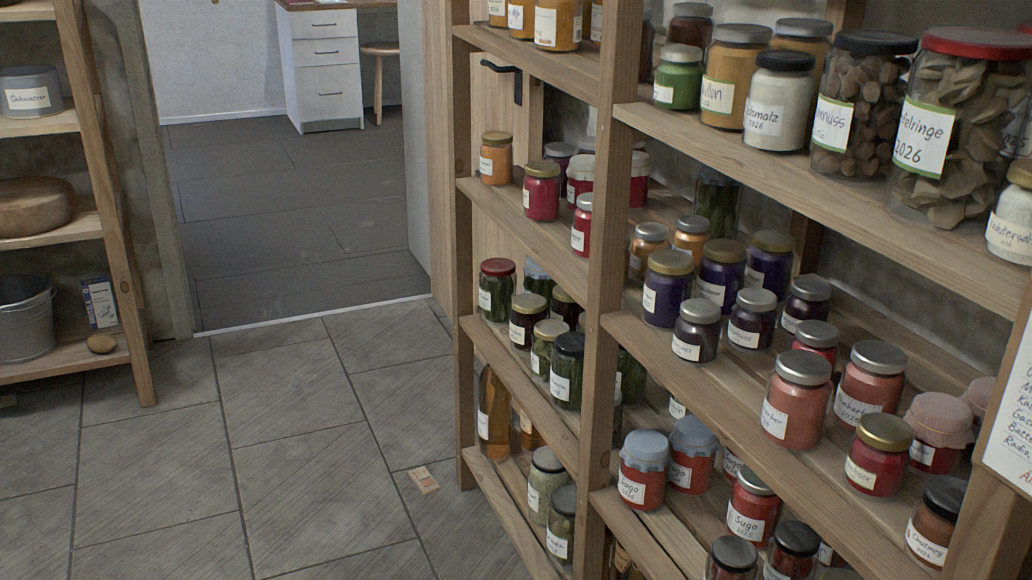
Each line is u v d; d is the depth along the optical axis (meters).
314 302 3.172
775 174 0.884
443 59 2.635
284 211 4.006
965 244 0.731
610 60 1.126
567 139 2.270
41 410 2.525
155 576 1.942
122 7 2.432
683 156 1.779
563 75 1.298
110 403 2.562
